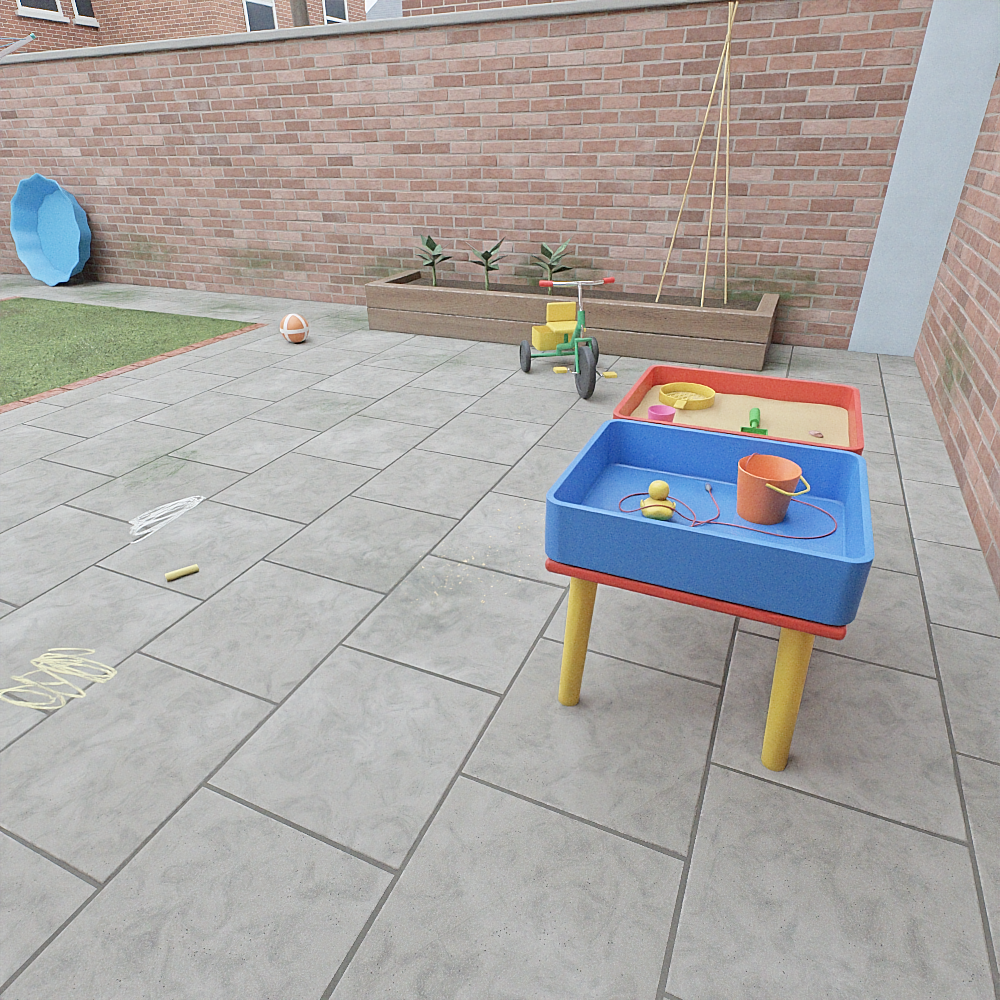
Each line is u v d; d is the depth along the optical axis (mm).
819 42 3377
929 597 1829
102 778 1338
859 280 3765
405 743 1407
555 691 1534
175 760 1375
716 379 1915
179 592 1897
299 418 3084
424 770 1346
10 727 1460
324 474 2559
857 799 1273
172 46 4855
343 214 4923
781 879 1138
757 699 1503
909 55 3258
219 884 1144
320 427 2983
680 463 1569
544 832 1222
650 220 4076
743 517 1396
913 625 1724
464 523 2214
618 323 3814
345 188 4824
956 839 1200
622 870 1157
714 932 1063
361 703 1509
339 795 1297
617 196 4091
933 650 1642
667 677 1570
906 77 3300
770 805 1264
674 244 4078
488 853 1187
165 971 1024
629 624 1743
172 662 1639
